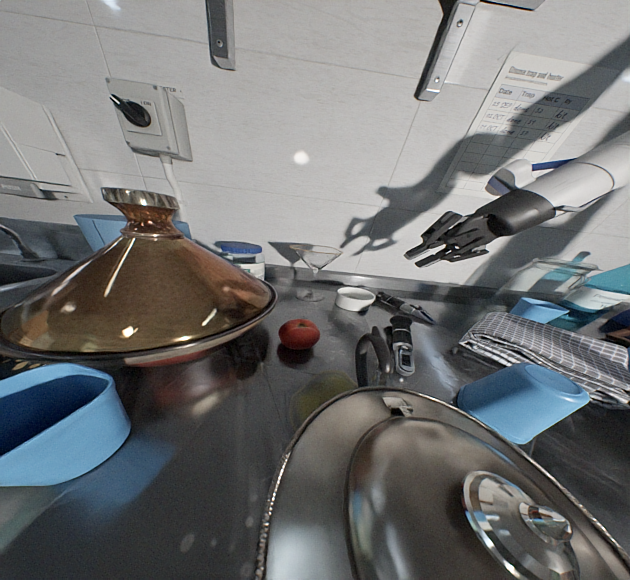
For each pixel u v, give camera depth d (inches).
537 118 15.04
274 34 12.87
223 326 7.69
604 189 8.12
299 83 14.26
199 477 5.39
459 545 2.29
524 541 2.00
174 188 18.06
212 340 7.18
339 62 13.57
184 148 15.95
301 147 16.62
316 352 11.05
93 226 12.41
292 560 2.62
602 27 12.41
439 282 24.80
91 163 17.68
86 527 4.37
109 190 6.36
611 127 15.39
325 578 2.45
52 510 4.54
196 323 7.11
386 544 2.36
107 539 4.25
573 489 6.13
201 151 16.94
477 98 14.54
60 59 13.77
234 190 18.84
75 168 17.64
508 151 16.35
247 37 12.97
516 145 16.09
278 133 16.07
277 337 11.99
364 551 2.41
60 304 6.16
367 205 19.47
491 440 4.51
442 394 9.19
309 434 4.24
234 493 5.16
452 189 18.23
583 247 21.71
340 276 23.39
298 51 13.30
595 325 20.39
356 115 15.28
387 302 18.93
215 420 6.88
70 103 15.19
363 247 22.30
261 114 15.36
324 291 20.79
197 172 17.95
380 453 3.31
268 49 13.27
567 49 13.00
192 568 4.03
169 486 5.15
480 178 17.62
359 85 14.26
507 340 11.39
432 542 2.31
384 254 22.78
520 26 12.46
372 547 2.39
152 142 14.66
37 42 13.30
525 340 11.22
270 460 5.95
